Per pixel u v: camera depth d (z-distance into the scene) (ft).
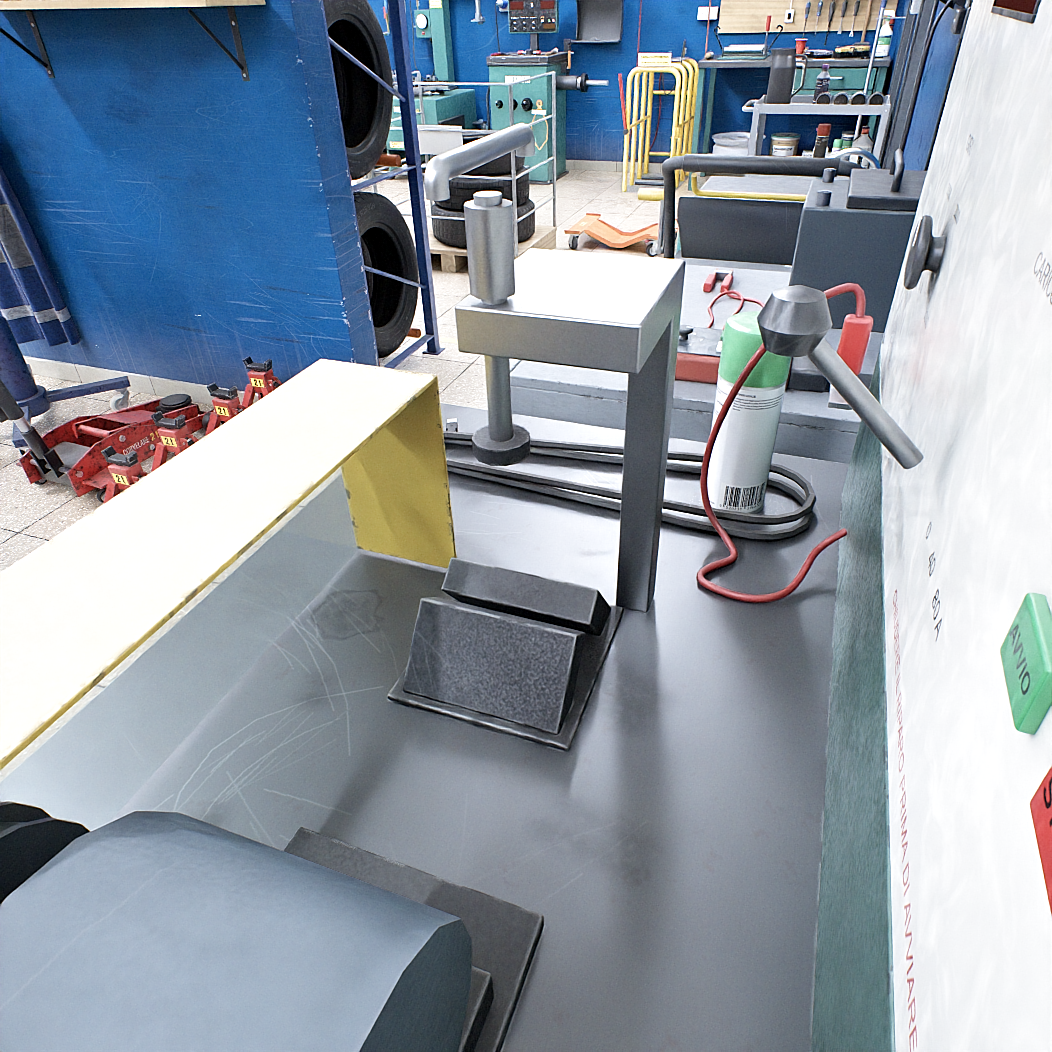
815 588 2.232
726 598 2.205
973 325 1.095
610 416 3.324
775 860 1.540
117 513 1.450
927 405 1.335
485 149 1.278
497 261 1.388
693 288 4.316
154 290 9.095
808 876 1.511
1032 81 1.041
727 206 5.311
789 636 2.069
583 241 15.850
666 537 2.459
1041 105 0.965
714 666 1.984
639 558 2.058
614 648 2.047
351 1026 0.792
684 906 1.467
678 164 5.026
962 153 1.513
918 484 1.272
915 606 1.109
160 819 1.078
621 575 2.115
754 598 2.172
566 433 3.062
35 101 8.192
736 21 18.959
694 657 2.012
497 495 2.692
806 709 1.859
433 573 2.334
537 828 1.611
